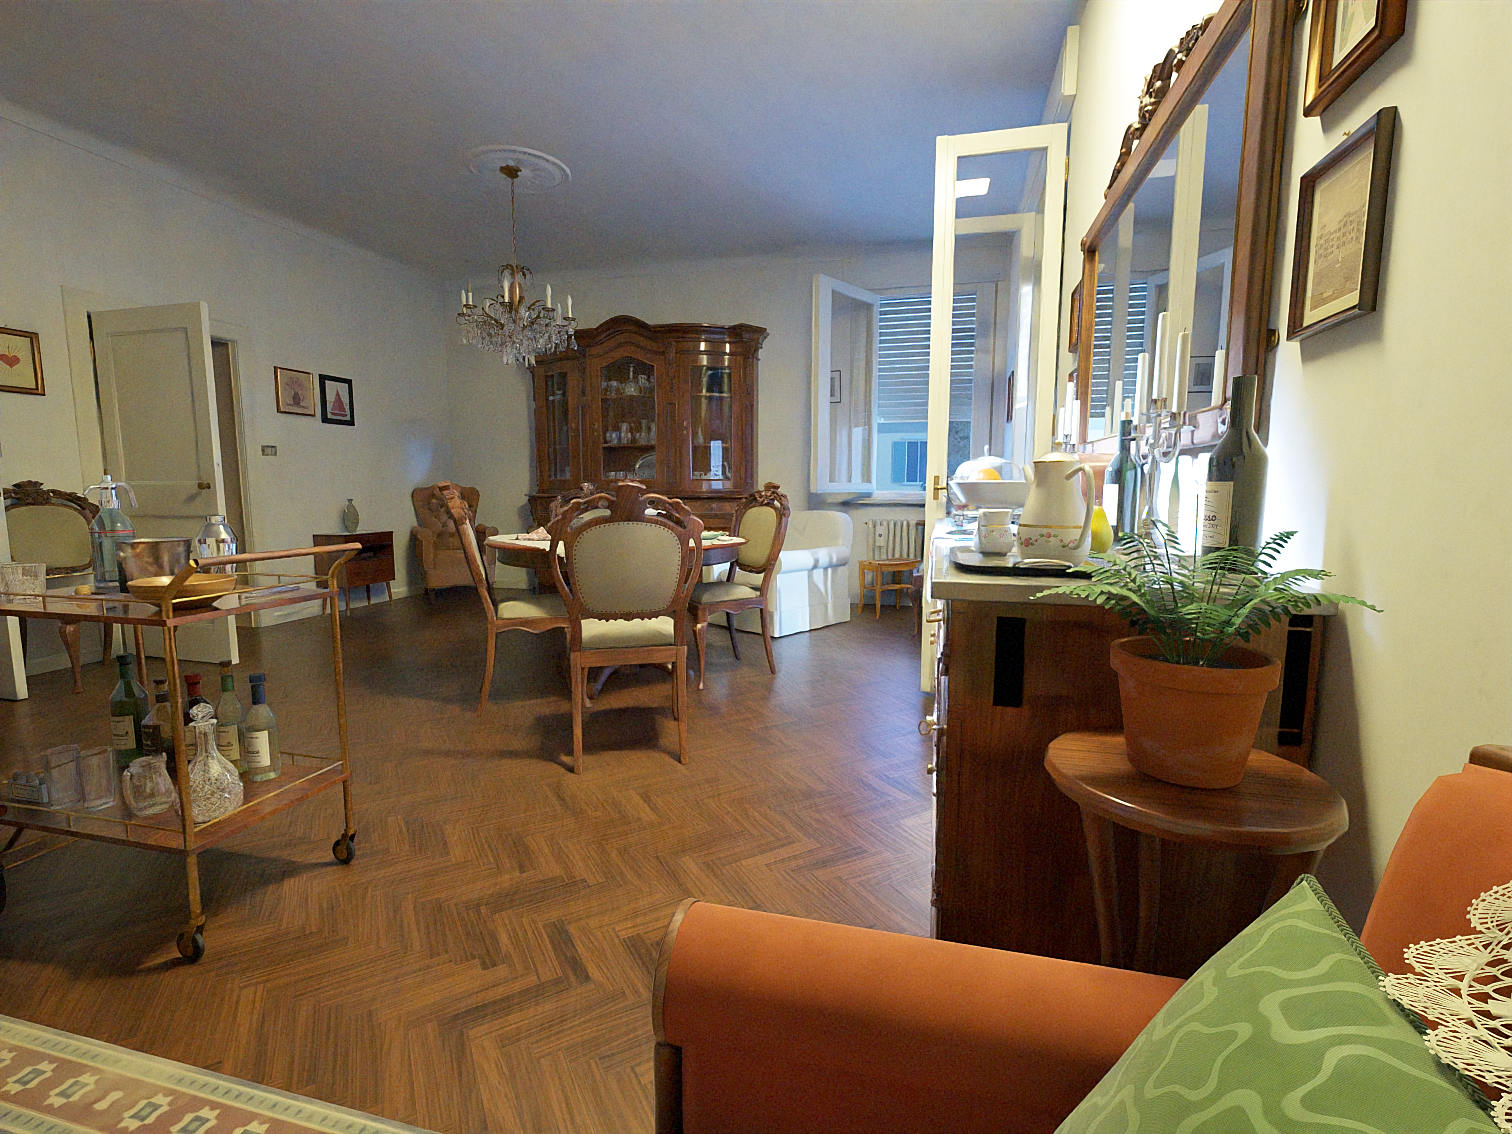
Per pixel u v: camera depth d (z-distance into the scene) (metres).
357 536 5.586
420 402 6.630
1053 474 1.107
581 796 2.347
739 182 4.645
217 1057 1.279
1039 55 3.268
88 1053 1.281
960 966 0.661
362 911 1.715
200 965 1.522
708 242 5.795
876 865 1.925
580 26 3.069
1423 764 0.752
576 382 6.126
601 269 6.417
